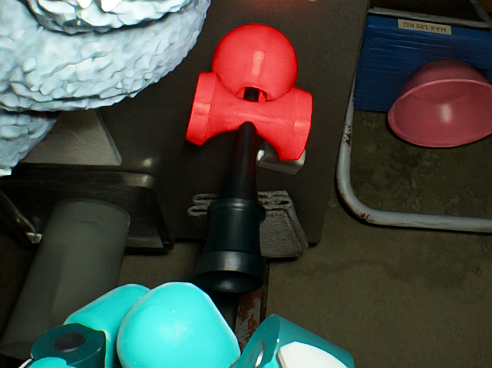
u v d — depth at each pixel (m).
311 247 1.122
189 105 0.488
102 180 0.565
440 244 1.163
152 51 0.170
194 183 0.601
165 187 0.607
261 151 0.541
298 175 0.591
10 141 0.191
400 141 1.302
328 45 0.429
